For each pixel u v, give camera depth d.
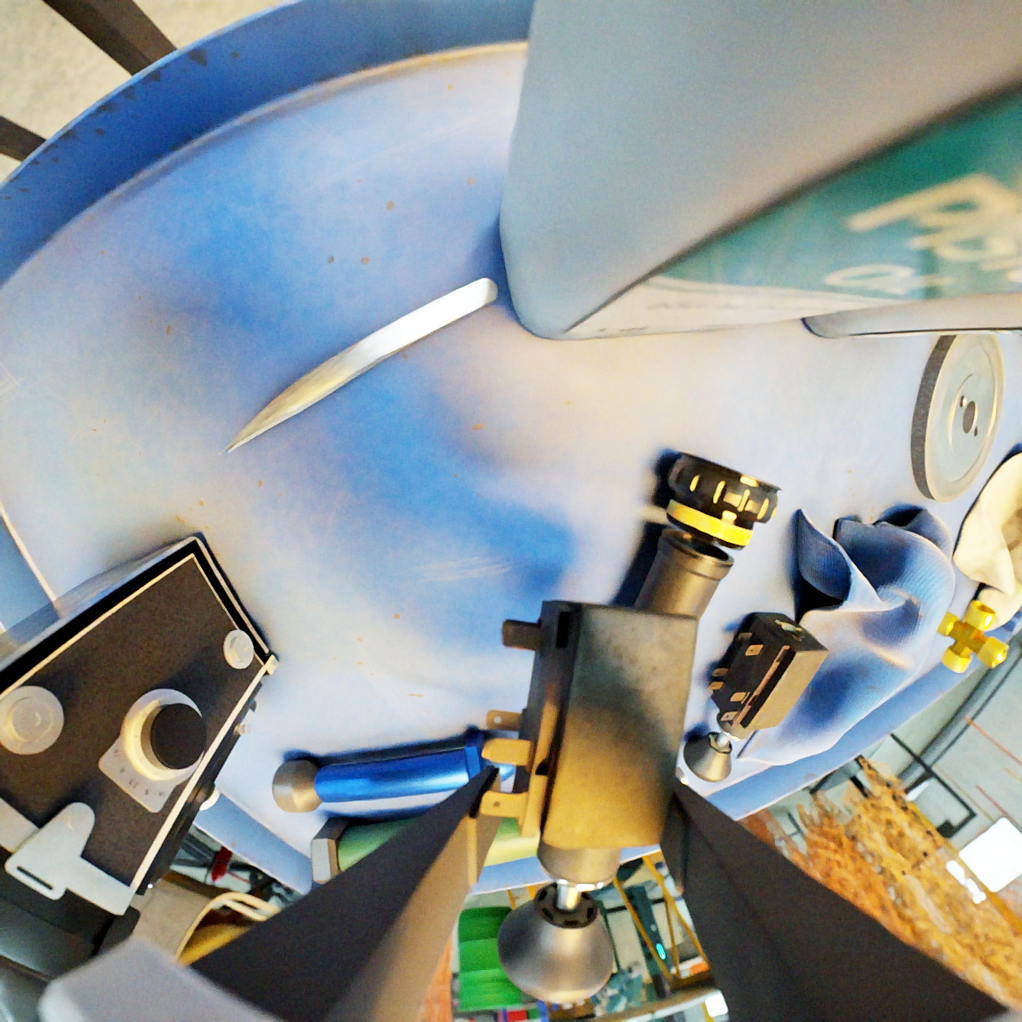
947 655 0.218
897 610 0.136
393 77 0.074
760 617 0.175
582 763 0.070
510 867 0.252
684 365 0.127
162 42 0.112
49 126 0.360
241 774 0.192
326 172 0.086
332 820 0.214
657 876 1.439
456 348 0.116
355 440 0.124
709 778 0.188
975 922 0.337
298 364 0.110
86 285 0.081
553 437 0.132
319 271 0.099
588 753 0.070
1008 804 1.913
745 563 0.167
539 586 0.156
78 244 0.074
